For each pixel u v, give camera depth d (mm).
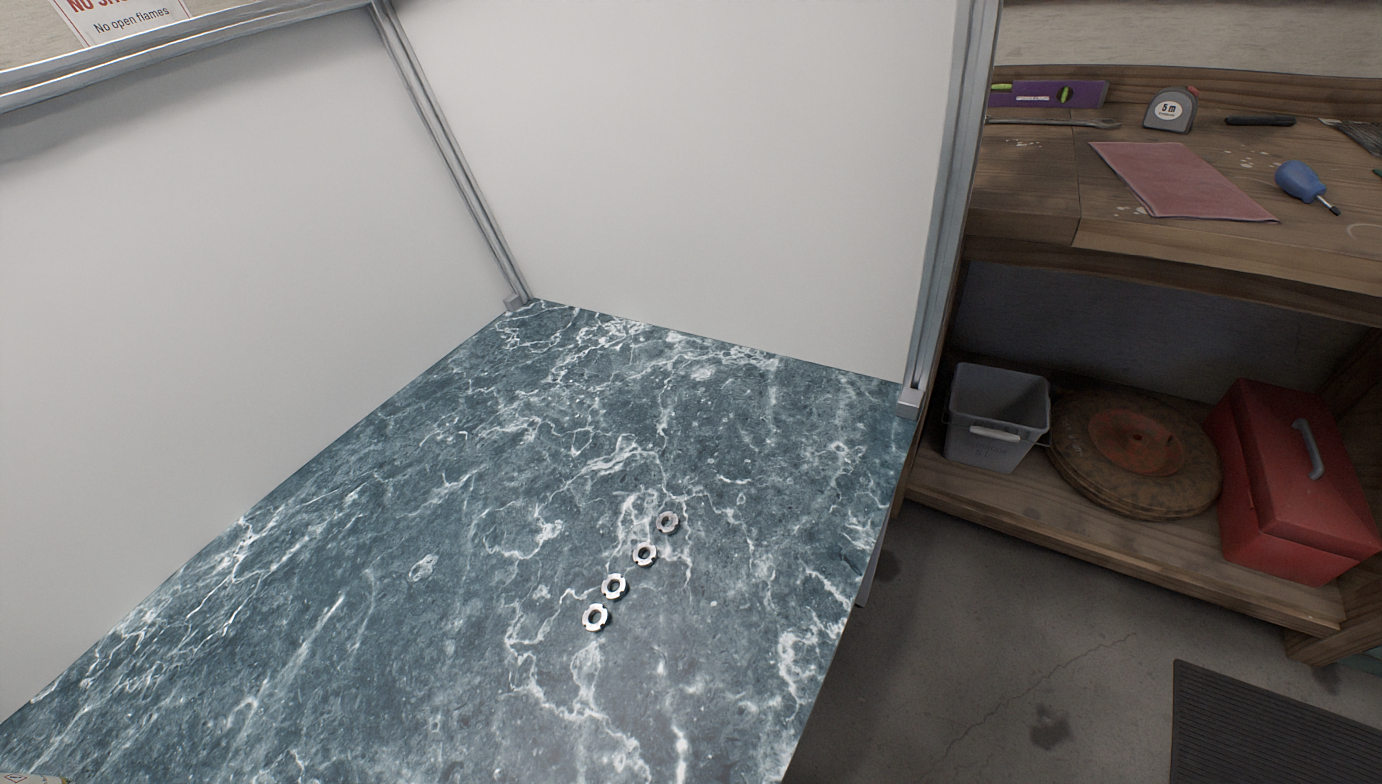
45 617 432
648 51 452
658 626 402
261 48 508
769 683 350
